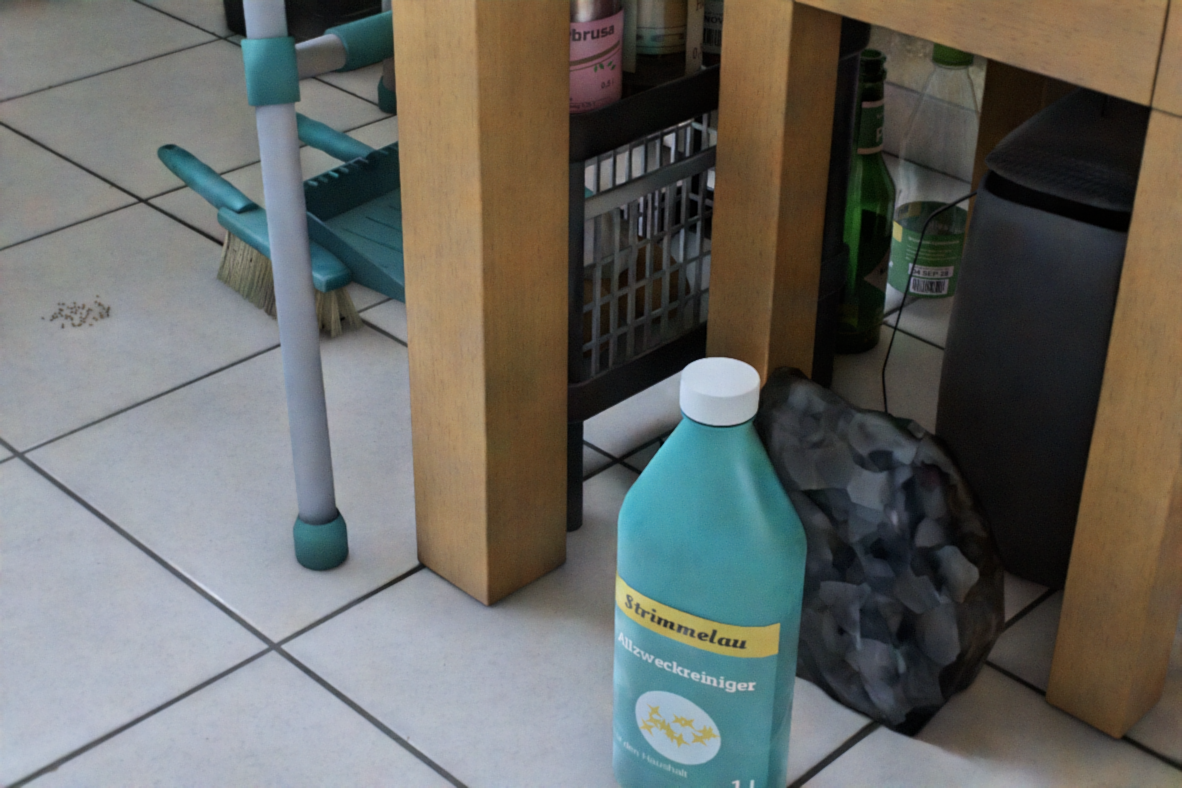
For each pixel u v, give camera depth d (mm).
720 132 1099
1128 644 1027
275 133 1131
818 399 1028
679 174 1201
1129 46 891
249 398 1379
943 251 1460
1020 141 1056
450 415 1111
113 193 1689
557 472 1157
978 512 996
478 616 1155
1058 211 1215
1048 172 1035
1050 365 1071
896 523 998
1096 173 1023
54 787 1020
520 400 1104
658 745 978
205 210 1660
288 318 1157
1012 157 1049
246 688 1093
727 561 900
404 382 1402
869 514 1015
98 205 1666
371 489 1276
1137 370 956
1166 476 968
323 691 1092
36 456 1308
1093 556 1021
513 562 1160
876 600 1031
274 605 1163
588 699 1088
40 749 1046
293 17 1959
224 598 1168
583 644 1132
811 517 1050
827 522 1042
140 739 1054
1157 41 879
